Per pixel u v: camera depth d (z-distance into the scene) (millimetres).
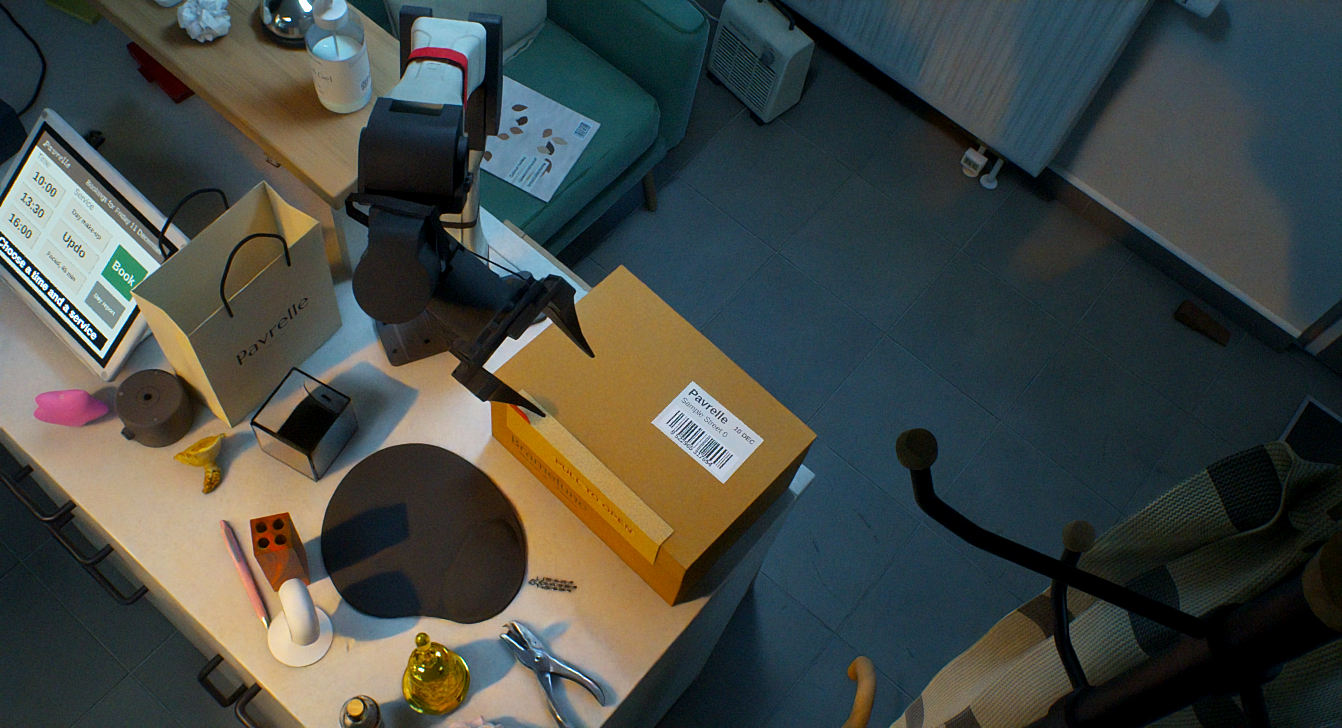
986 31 2485
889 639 2302
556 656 1301
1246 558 842
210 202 1520
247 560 1315
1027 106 2541
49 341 1411
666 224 2690
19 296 1425
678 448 1270
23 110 1544
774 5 2670
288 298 1306
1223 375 2656
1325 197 2372
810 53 2709
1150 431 2571
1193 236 2651
